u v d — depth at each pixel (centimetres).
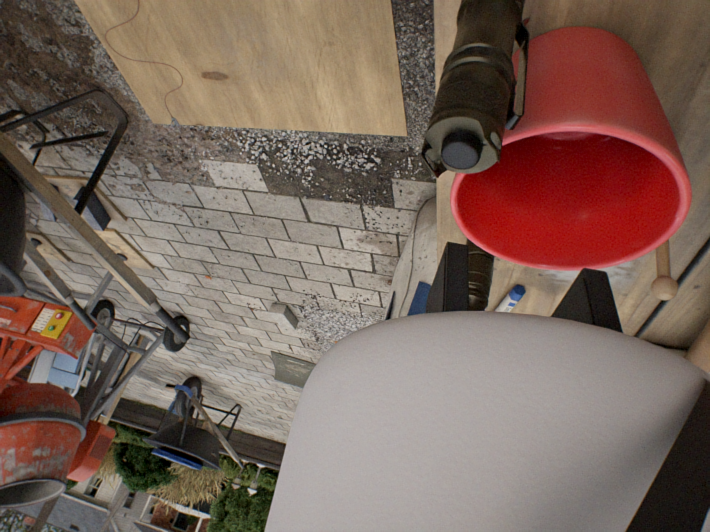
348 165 163.1
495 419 5.7
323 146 160.0
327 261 222.1
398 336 7.1
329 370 7.4
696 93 26.9
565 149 30.9
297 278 244.1
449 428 5.7
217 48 136.7
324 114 146.5
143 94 161.2
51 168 221.2
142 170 200.7
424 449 5.6
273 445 690.4
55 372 395.2
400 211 176.7
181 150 182.3
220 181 192.4
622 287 43.6
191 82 150.6
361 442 6.0
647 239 24.4
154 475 820.4
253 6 122.3
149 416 745.2
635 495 5.1
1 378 248.8
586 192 28.9
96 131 187.4
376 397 6.4
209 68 143.7
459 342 6.6
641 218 25.1
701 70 25.8
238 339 352.8
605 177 28.4
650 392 6.0
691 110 27.9
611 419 5.6
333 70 132.1
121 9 134.3
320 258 221.2
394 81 129.6
